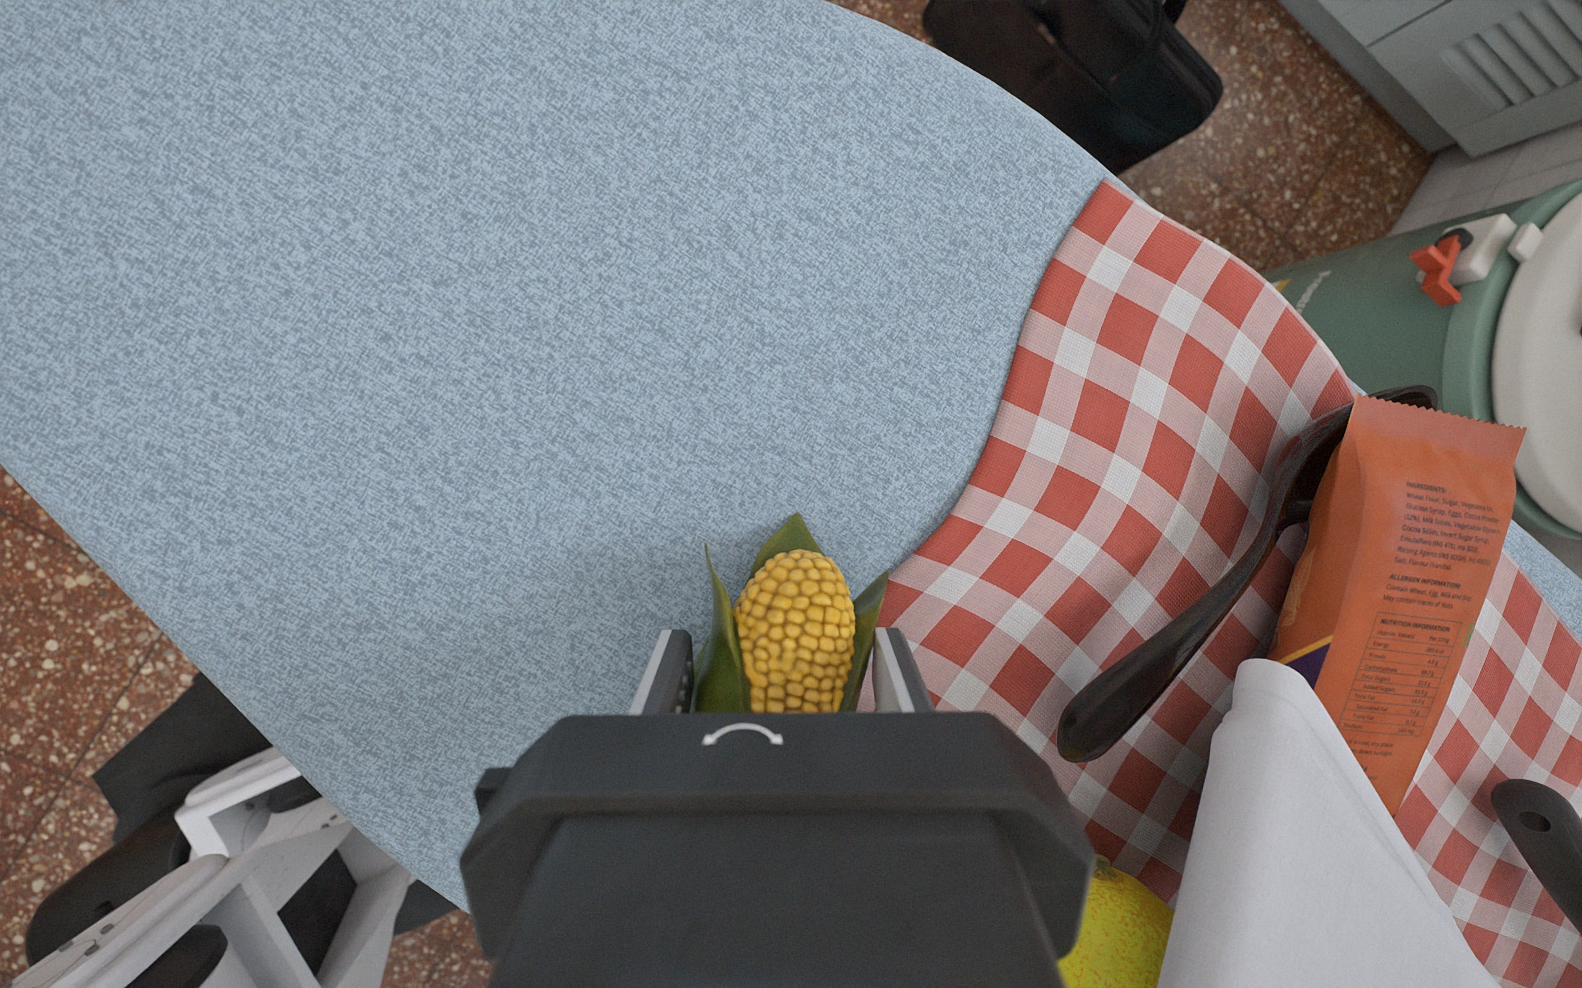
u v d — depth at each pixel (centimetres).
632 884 10.3
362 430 20.7
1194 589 26.4
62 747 95.6
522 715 22.4
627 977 8.9
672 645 18.9
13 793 95.1
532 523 21.9
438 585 21.5
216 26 19.1
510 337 21.2
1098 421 25.0
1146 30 84.6
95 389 19.4
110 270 19.2
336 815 61.8
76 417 19.4
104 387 19.4
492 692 22.2
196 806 69.1
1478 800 30.0
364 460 20.8
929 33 105.9
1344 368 71.5
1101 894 21.9
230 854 69.6
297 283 20.0
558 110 20.8
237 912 49.2
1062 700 25.8
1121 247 24.4
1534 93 103.1
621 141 21.2
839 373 23.2
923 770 12.1
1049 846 11.9
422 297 20.7
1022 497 24.7
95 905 67.1
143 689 96.7
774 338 22.7
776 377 22.8
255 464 20.3
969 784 11.8
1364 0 104.8
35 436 19.2
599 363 21.8
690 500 22.7
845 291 22.9
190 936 44.7
